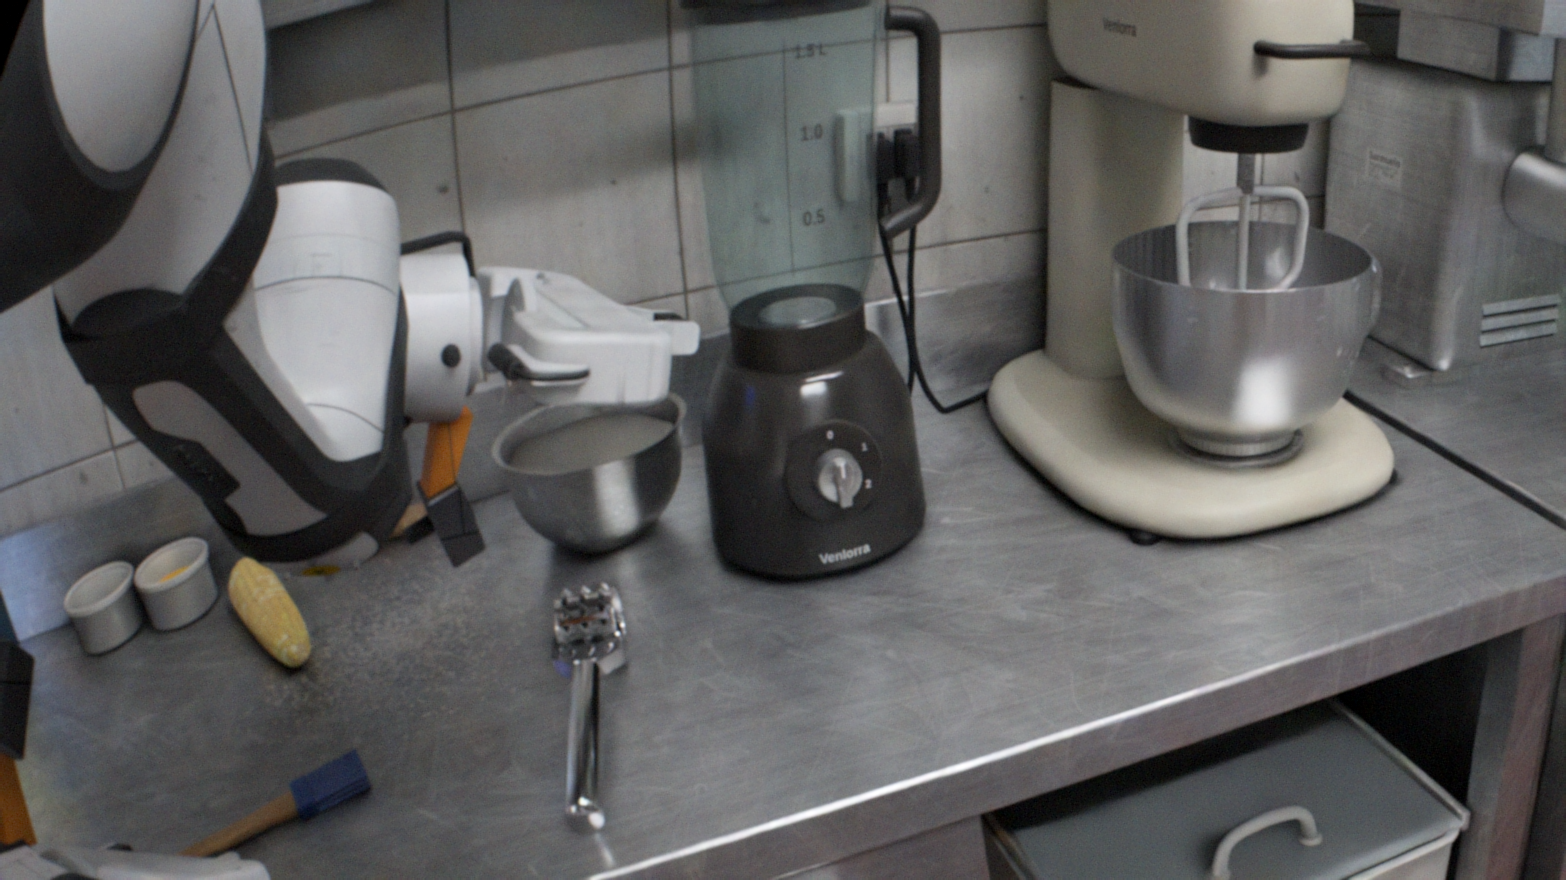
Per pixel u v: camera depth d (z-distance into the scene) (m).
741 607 0.835
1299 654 0.845
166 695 0.630
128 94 0.115
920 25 0.811
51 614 0.652
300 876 0.529
